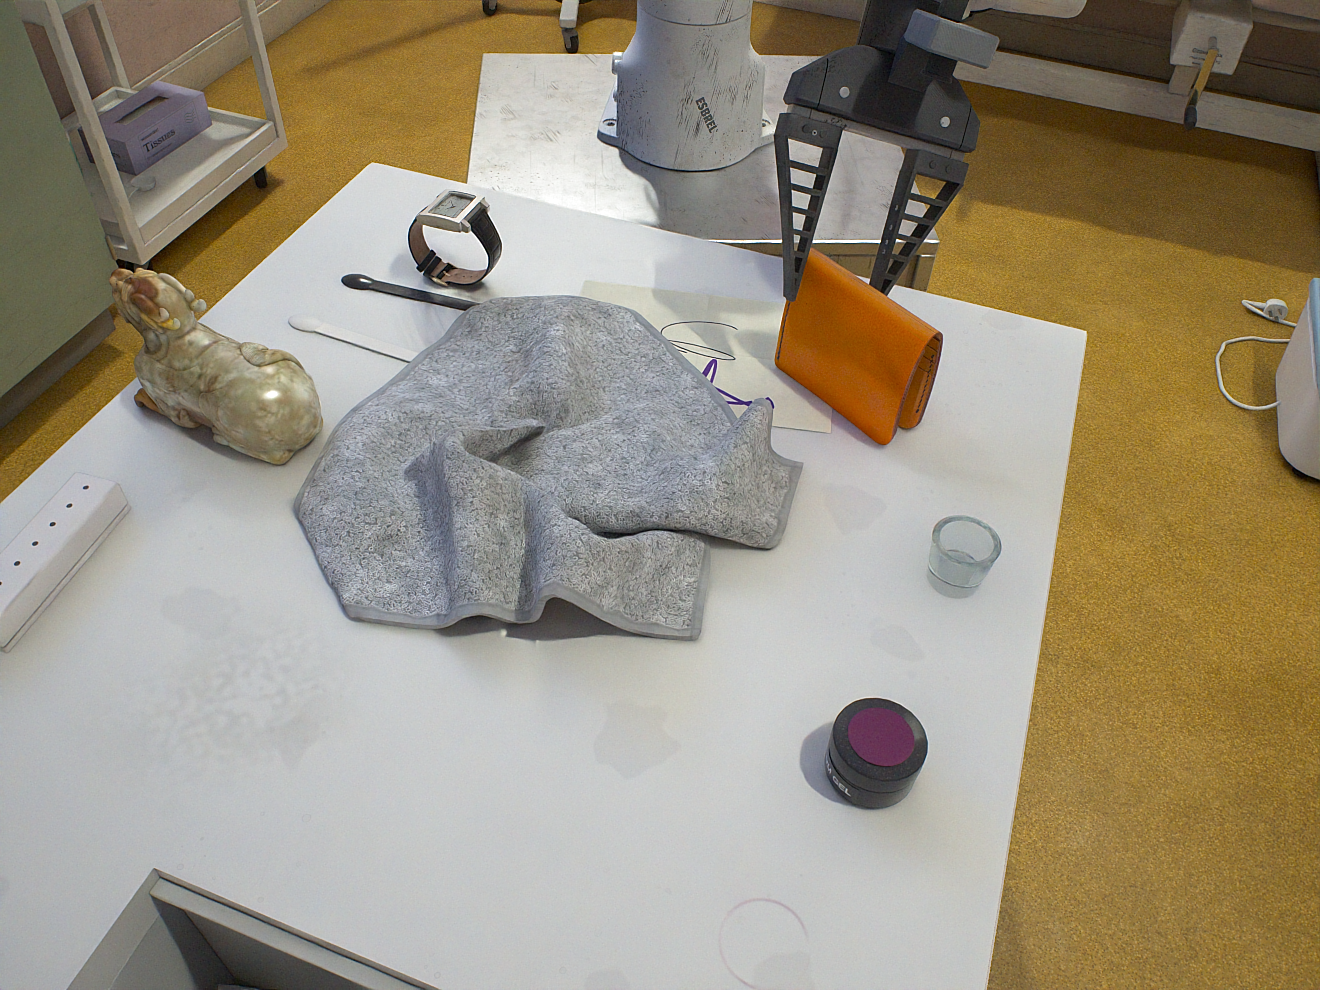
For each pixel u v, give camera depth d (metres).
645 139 1.073
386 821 0.476
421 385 0.667
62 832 0.467
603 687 0.527
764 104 1.177
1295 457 1.708
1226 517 1.667
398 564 0.569
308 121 2.413
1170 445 1.775
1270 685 1.454
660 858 0.469
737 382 0.685
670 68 1.017
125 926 0.449
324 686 0.522
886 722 0.484
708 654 0.543
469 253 0.774
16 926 0.438
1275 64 2.599
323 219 0.798
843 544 0.596
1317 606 1.551
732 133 1.070
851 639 0.552
